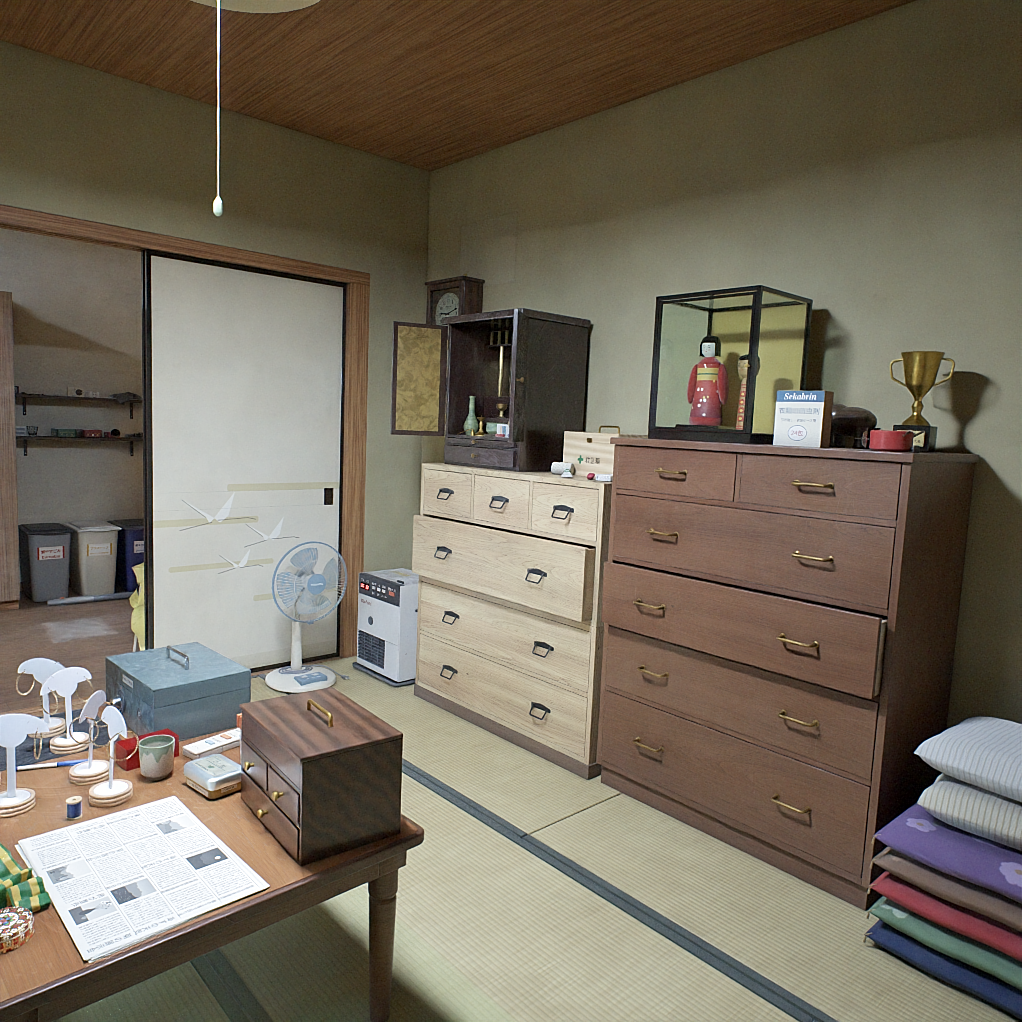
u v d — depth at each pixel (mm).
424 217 3969
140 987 1639
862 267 2381
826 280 2466
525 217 3462
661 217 2922
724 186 2720
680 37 2502
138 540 5116
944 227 2207
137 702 1918
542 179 3374
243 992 1636
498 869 2128
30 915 1190
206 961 1724
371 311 3824
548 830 2344
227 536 3500
